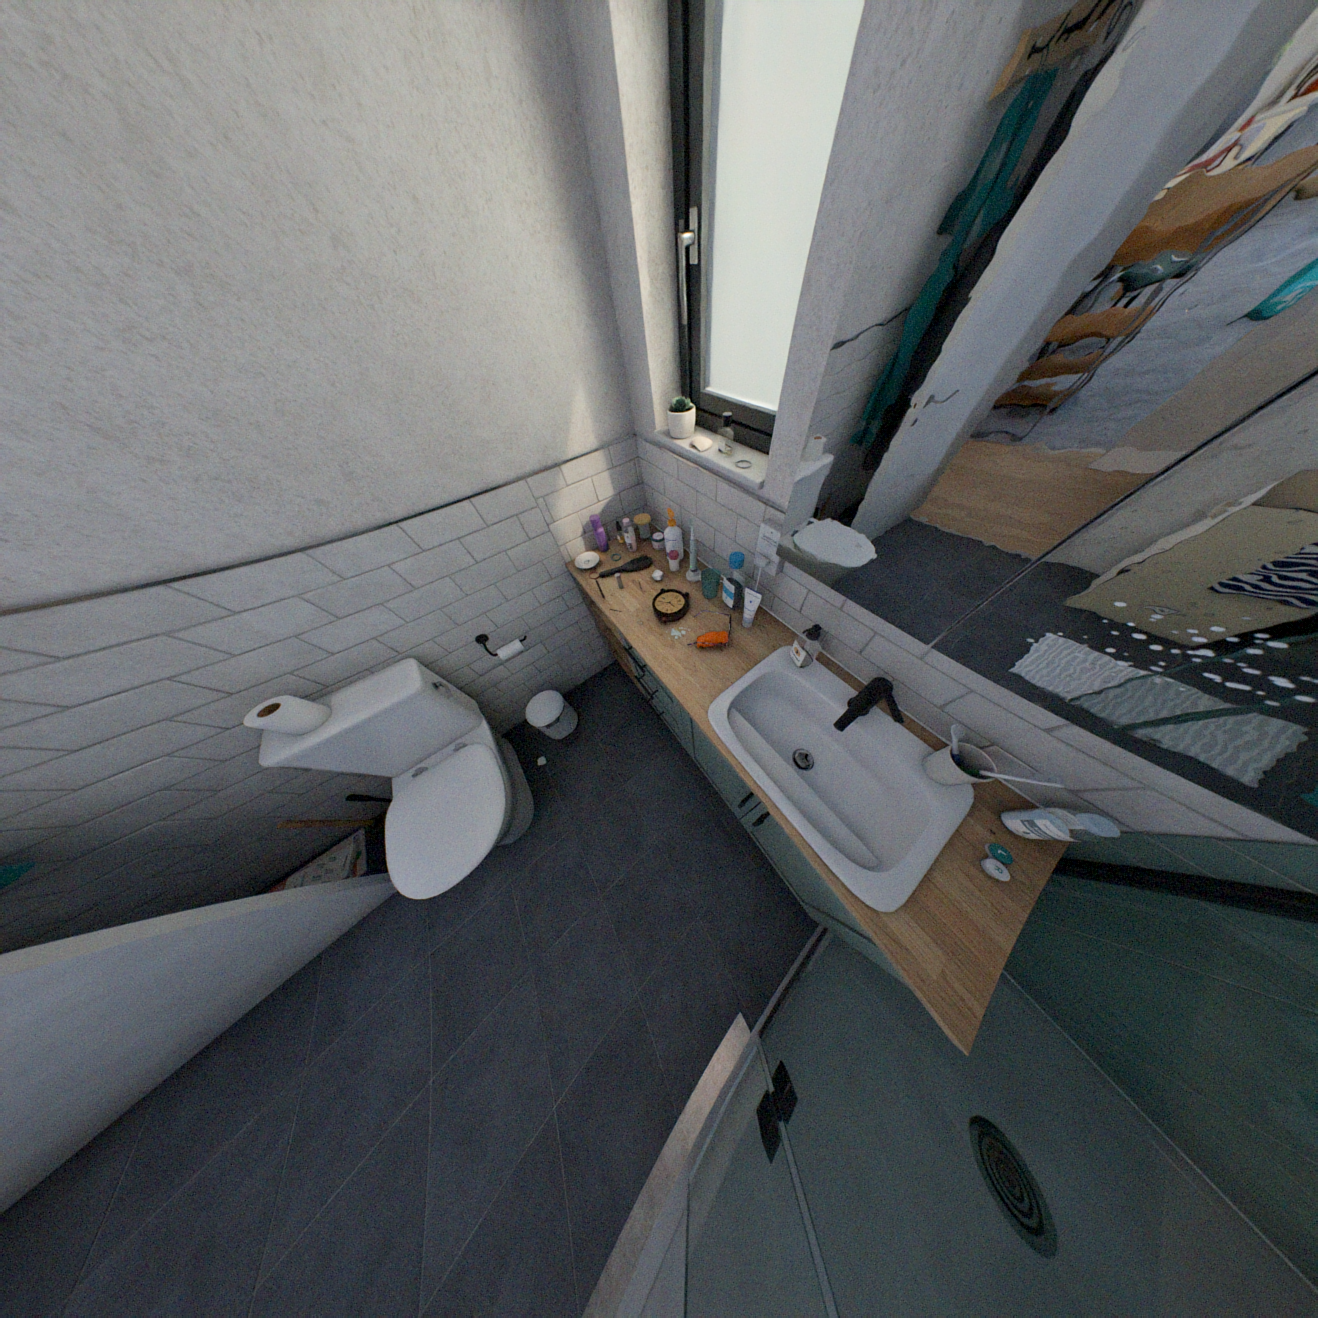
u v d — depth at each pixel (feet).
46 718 2.728
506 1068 3.627
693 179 2.346
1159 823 1.847
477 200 2.284
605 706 5.935
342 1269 3.324
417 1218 3.349
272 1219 3.503
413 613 3.481
